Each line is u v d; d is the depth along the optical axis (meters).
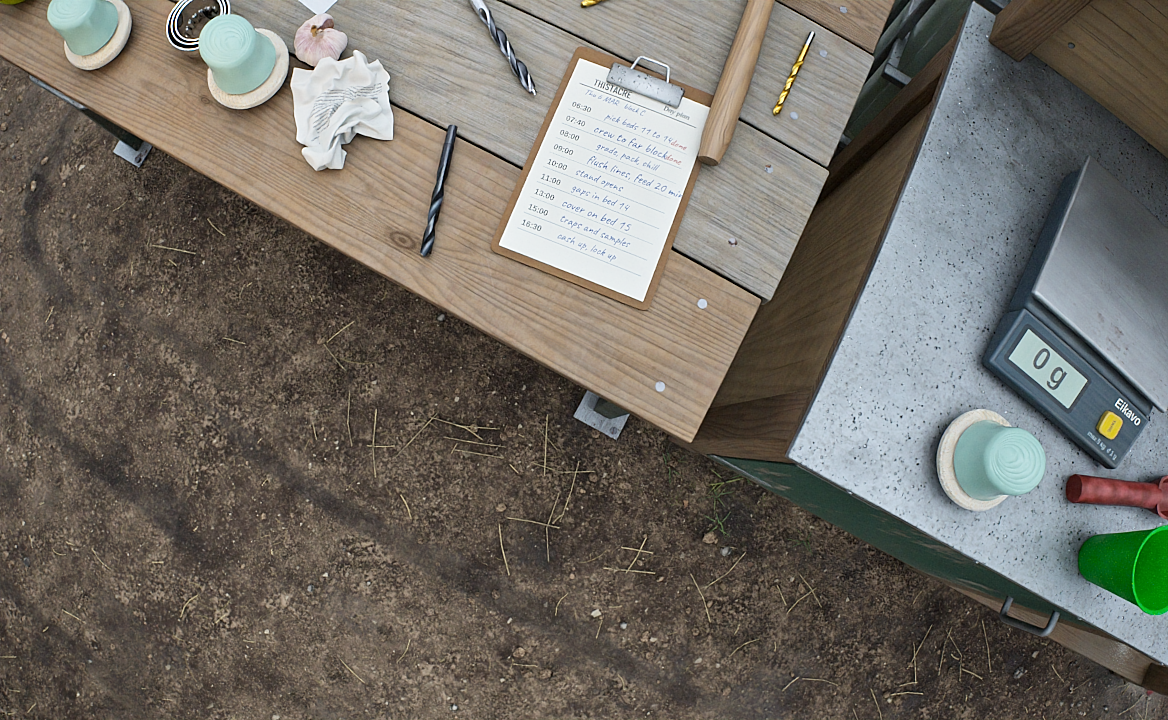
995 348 0.621
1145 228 0.607
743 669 1.417
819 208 1.221
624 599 1.432
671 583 1.438
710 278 0.701
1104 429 0.600
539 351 0.688
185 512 1.432
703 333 0.694
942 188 0.668
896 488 0.628
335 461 1.454
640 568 1.441
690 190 0.709
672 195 0.707
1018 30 0.649
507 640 1.415
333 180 0.706
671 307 0.696
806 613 1.435
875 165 0.966
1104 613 0.614
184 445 1.449
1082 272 0.598
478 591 1.428
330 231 0.699
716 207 0.711
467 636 1.414
